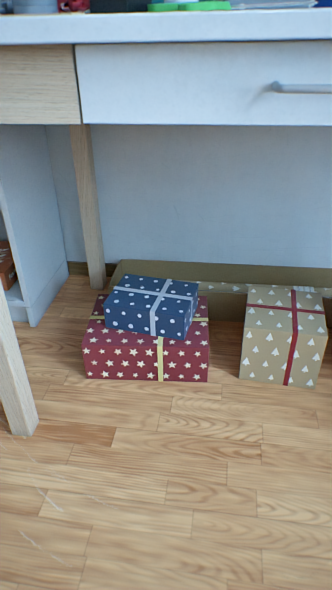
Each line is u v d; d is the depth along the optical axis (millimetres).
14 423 897
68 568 697
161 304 1003
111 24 441
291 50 460
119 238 1391
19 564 704
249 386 1026
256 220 1285
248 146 1170
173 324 982
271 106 493
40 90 524
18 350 827
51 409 980
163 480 824
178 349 985
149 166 1243
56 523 759
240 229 1309
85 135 1127
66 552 718
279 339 955
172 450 881
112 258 1437
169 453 875
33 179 1161
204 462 855
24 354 1141
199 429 923
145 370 1029
